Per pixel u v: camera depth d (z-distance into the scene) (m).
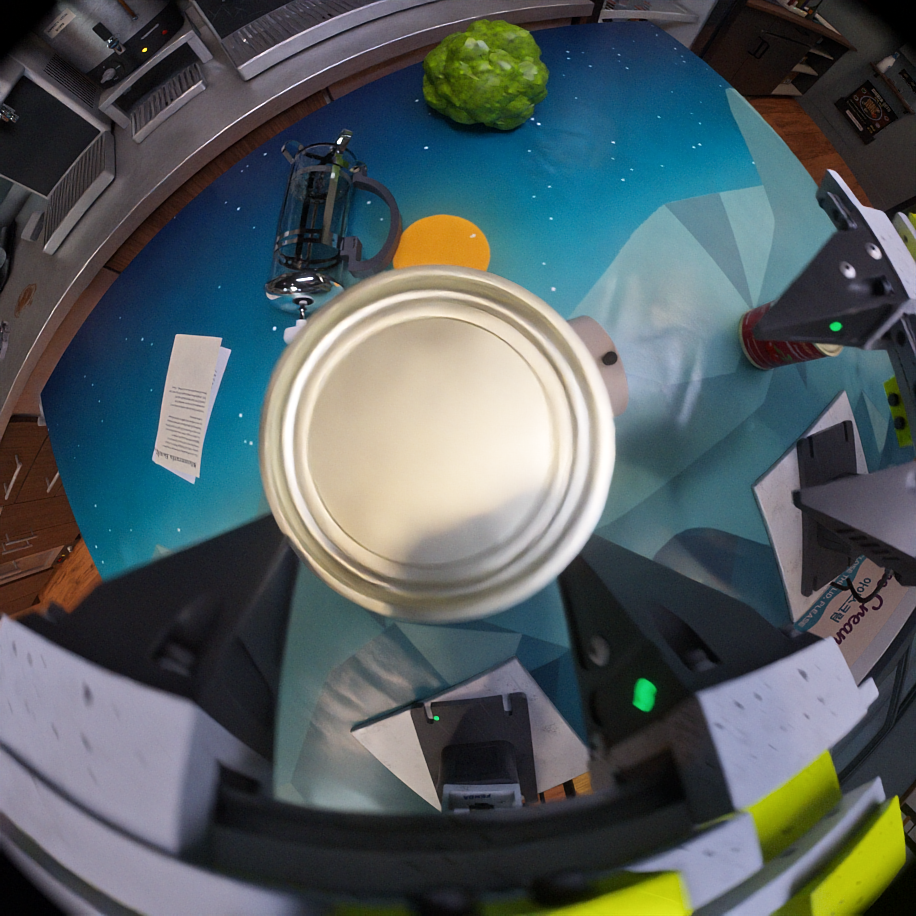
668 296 0.357
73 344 0.377
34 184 0.270
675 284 0.356
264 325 0.369
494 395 0.078
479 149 0.353
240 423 0.375
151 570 0.053
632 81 0.338
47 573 1.219
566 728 0.373
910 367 0.067
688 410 0.362
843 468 0.339
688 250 0.353
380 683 0.386
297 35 0.310
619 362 0.272
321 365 0.079
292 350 0.078
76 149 0.303
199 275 0.368
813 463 0.340
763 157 0.337
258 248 0.365
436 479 0.078
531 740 0.365
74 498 0.389
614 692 0.062
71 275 0.381
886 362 0.346
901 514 0.057
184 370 0.373
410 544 0.079
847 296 0.073
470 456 0.078
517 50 0.226
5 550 0.683
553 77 0.342
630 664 0.060
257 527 0.078
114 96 0.266
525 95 0.277
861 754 0.473
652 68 0.333
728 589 0.371
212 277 0.368
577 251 0.357
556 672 0.380
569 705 0.382
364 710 0.389
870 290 0.069
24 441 0.543
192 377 0.373
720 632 0.056
